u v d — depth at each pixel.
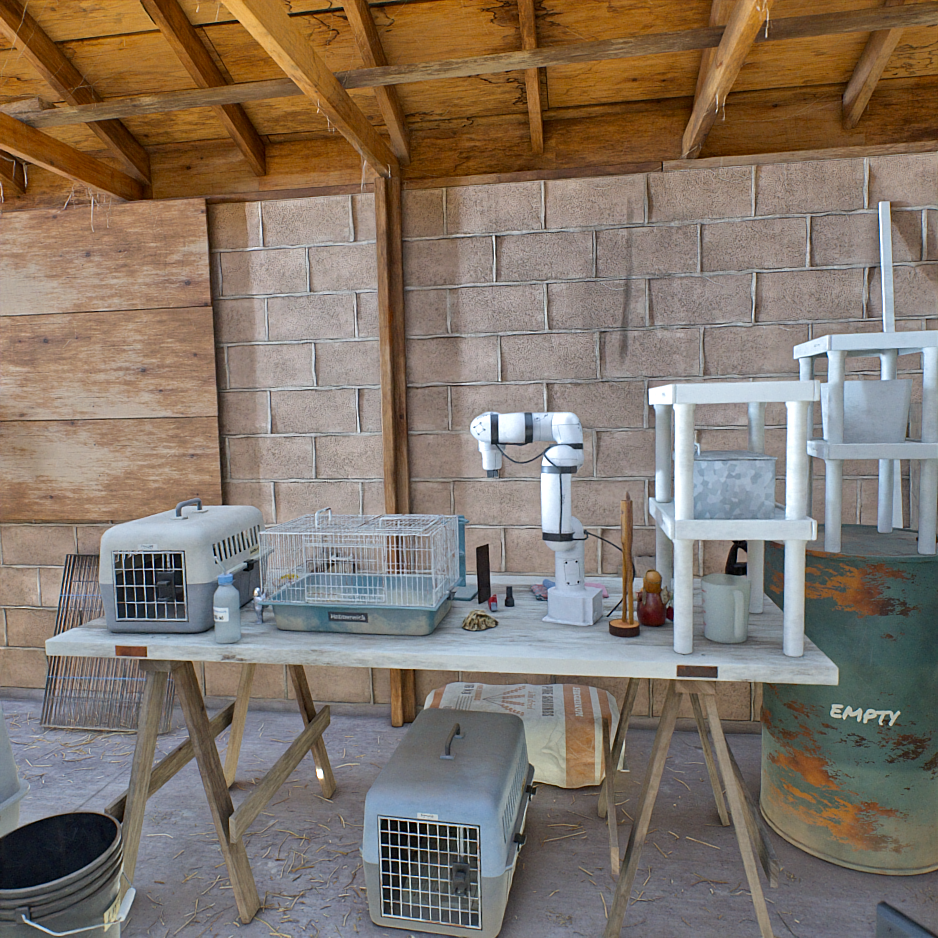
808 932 1.844
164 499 3.206
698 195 2.787
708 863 2.129
